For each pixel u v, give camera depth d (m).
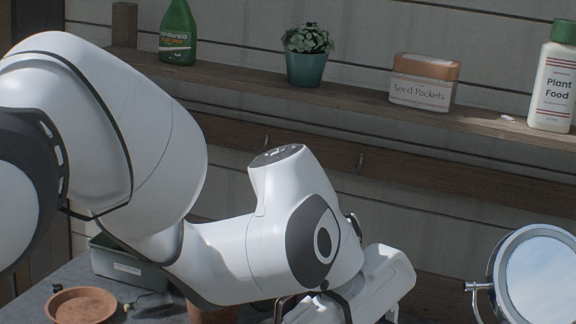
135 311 1.306
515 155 1.311
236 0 1.406
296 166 0.699
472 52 1.280
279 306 1.141
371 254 0.835
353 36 1.348
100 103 0.401
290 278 0.635
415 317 1.397
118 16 1.425
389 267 0.826
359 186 1.439
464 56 1.287
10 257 0.324
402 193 1.412
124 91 0.427
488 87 1.298
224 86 1.249
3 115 0.332
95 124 0.407
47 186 0.340
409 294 1.391
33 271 1.867
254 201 1.535
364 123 1.394
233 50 1.442
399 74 1.165
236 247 0.653
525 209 1.274
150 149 0.443
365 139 1.403
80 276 1.405
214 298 0.676
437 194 1.387
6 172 0.311
